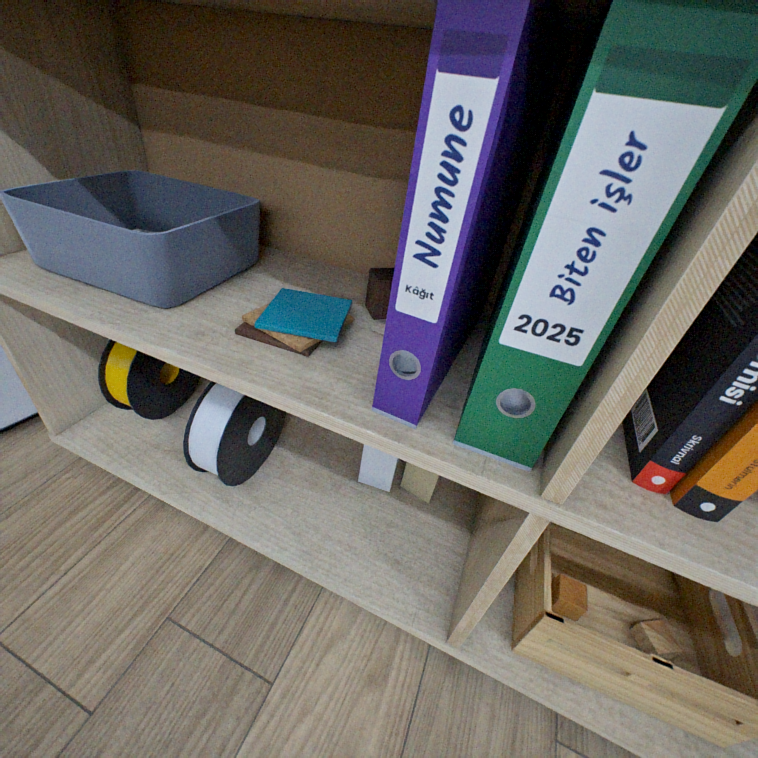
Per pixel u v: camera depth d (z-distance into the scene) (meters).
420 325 0.313
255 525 0.635
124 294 0.501
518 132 0.299
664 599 0.604
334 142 0.564
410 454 0.358
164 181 0.638
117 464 0.698
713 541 0.311
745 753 0.473
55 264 0.520
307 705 0.524
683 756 0.464
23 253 0.577
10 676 0.513
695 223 0.213
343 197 0.602
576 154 0.215
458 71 0.218
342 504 0.684
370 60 0.493
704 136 0.193
